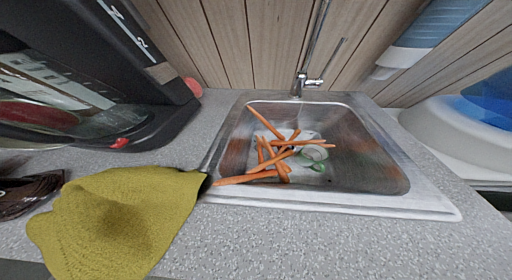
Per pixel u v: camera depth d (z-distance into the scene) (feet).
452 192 0.502
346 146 0.968
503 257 0.365
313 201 0.475
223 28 0.786
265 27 0.766
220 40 0.854
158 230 0.411
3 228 0.426
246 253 0.376
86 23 0.380
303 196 0.489
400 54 0.698
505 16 0.652
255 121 1.354
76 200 0.353
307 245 0.388
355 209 0.450
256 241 0.396
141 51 0.514
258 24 0.754
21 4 0.346
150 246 0.373
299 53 0.902
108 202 0.394
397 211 0.445
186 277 0.342
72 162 0.623
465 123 0.625
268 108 1.159
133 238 0.359
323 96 1.116
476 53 0.827
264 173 0.816
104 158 0.640
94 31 0.400
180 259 0.367
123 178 0.419
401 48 0.681
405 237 0.400
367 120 0.849
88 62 0.513
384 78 0.868
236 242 0.394
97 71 0.556
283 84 1.187
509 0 0.599
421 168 0.583
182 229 0.420
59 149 0.687
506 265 0.353
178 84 0.727
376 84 1.117
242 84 1.221
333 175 1.075
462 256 0.367
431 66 0.929
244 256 0.371
